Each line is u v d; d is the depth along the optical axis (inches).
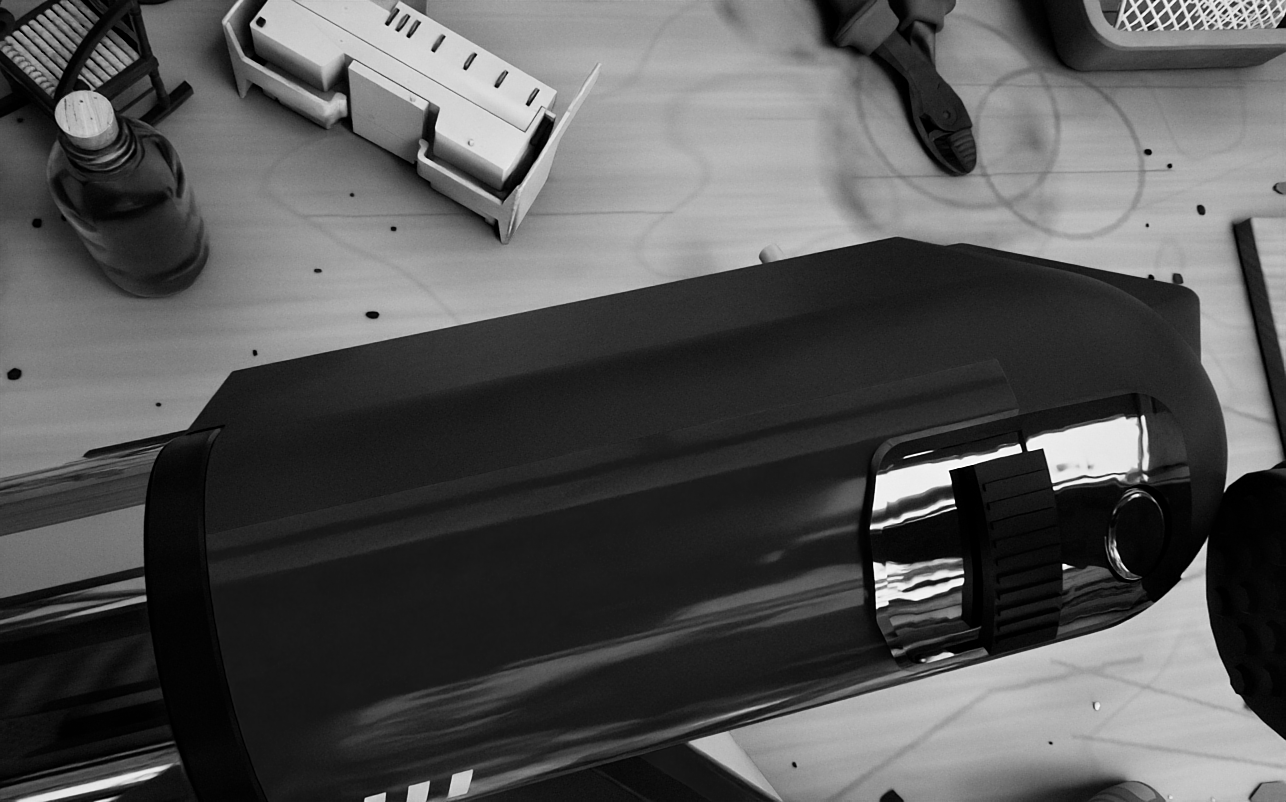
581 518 3.18
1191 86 20.98
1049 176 19.67
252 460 3.31
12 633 2.96
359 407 3.57
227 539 3.10
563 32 18.19
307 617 3.04
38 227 15.44
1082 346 3.50
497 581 3.11
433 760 3.21
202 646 2.98
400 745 3.15
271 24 14.97
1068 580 3.41
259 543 3.10
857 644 3.39
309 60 14.98
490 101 15.42
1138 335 3.57
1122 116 20.41
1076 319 3.57
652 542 3.18
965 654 3.50
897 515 3.26
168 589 3.02
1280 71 21.60
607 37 18.35
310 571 3.07
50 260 15.39
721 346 3.60
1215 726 17.60
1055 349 3.49
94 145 12.16
